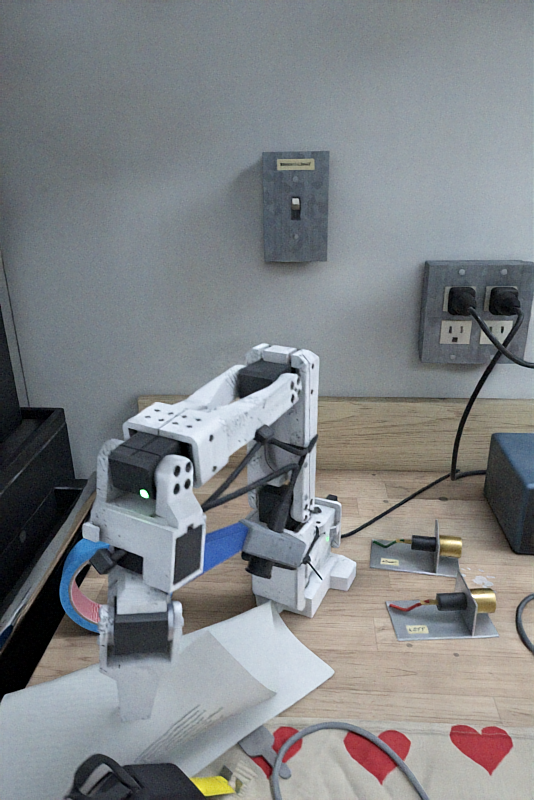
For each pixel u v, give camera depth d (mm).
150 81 669
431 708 465
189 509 327
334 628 545
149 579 327
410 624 545
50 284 766
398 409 776
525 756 425
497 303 661
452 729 445
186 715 392
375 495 755
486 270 676
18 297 776
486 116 659
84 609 535
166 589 322
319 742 437
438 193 692
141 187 713
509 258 714
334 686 485
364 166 687
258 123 677
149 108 679
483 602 535
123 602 320
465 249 714
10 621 529
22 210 733
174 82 667
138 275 754
